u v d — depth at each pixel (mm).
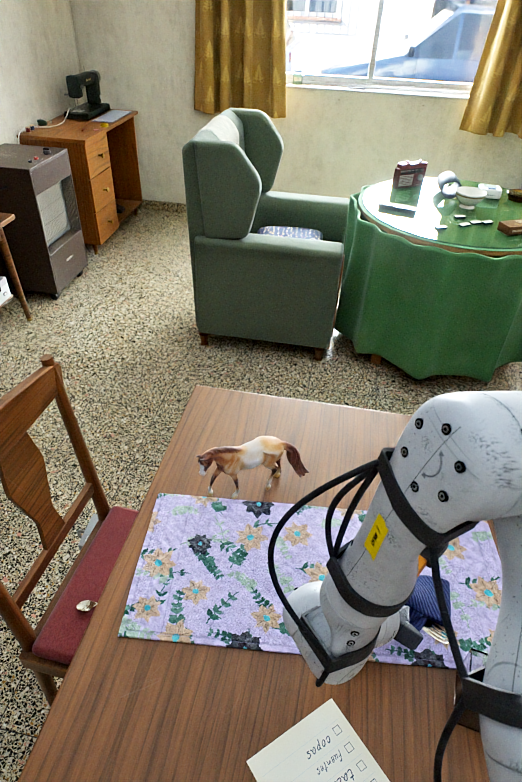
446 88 3569
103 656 802
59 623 1145
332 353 2805
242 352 2787
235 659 804
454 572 929
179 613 854
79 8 3584
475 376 2474
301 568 926
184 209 4328
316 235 2733
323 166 3925
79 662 794
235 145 2155
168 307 3131
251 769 693
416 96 3536
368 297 2423
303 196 2879
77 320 2986
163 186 4248
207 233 2390
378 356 2711
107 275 3429
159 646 816
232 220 2327
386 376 2660
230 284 2516
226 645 816
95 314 3043
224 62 3467
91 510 1952
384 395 2539
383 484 413
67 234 3183
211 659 803
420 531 378
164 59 3681
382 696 769
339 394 2534
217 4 3367
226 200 2277
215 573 913
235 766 696
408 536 392
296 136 3831
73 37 3679
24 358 2685
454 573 927
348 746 717
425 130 3652
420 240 2167
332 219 2839
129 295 3230
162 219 4217
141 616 849
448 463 345
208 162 2191
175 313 3079
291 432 1204
